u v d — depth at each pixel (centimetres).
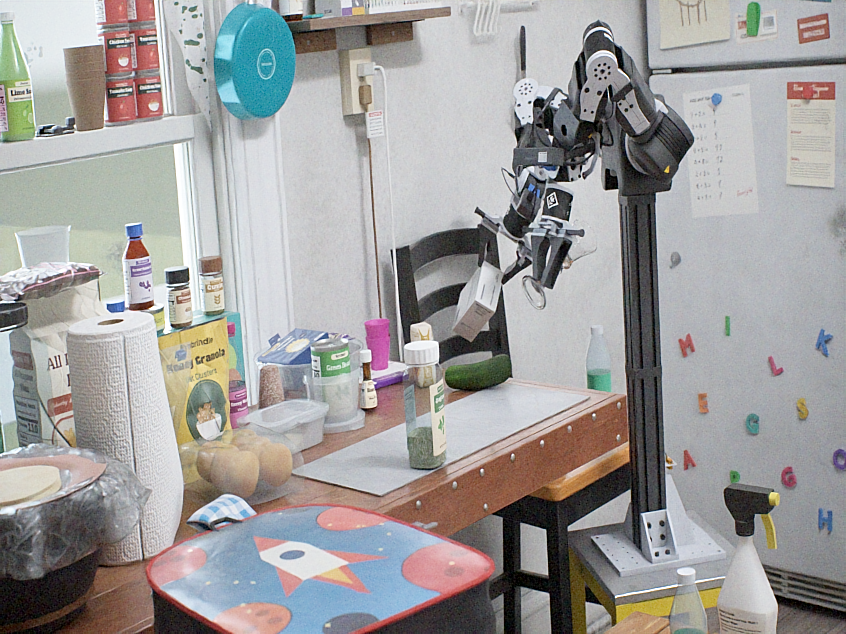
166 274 246.2
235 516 206.7
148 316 203.2
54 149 255.0
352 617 143.3
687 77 377.0
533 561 364.5
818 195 354.0
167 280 246.3
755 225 368.3
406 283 309.9
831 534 364.9
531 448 238.3
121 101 267.0
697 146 377.7
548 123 297.5
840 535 363.0
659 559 277.2
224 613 147.5
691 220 382.5
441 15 308.1
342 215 305.4
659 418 280.4
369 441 246.1
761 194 365.7
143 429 199.2
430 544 161.2
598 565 282.3
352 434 252.6
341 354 255.9
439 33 326.9
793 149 357.1
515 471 235.2
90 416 197.7
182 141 278.1
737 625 227.1
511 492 234.7
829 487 363.4
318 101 298.4
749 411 377.6
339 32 302.2
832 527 364.4
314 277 299.9
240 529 172.8
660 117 254.4
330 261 303.3
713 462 388.4
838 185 349.6
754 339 373.4
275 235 288.3
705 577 271.2
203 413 235.5
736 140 368.8
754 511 224.3
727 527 388.1
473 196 339.1
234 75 270.1
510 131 348.9
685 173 381.7
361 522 171.6
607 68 244.9
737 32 364.0
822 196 353.2
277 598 149.7
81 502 177.3
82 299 227.0
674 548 278.9
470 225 338.7
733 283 375.6
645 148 255.6
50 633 179.0
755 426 376.0
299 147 294.8
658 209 389.8
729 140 370.3
